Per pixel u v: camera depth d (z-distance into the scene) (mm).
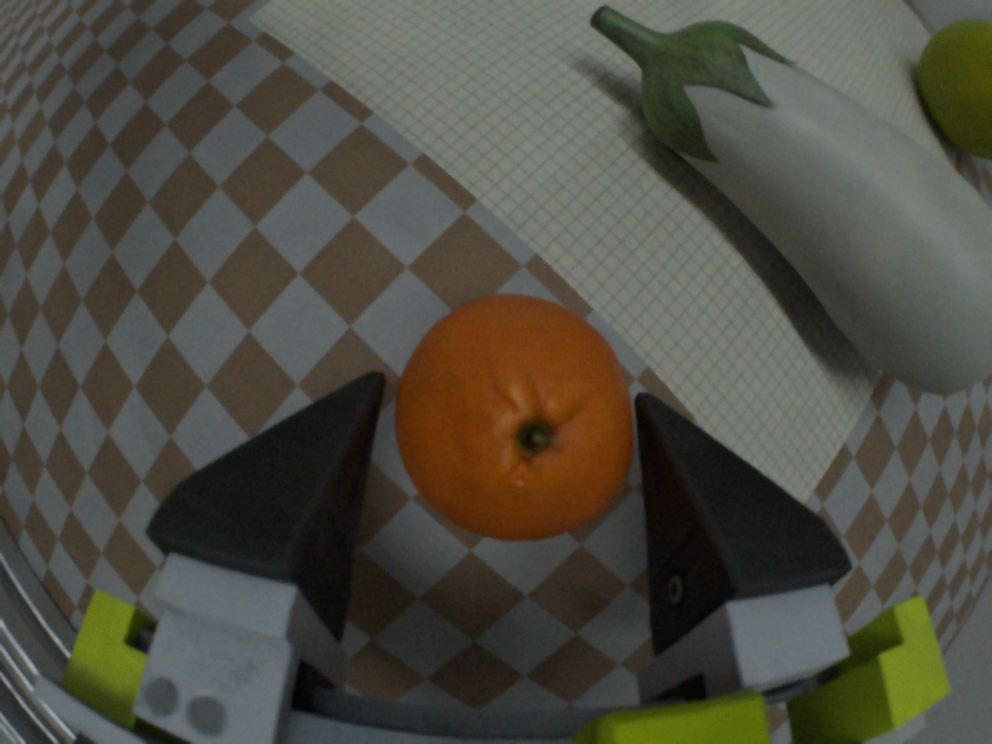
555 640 133
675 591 70
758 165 98
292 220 129
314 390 129
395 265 130
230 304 128
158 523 52
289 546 53
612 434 87
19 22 112
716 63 87
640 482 134
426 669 131
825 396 138
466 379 85
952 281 70
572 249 133
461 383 85
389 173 130
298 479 67
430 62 130
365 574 130
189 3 124
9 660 80
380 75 130
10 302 120
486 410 81
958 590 149
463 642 132
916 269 77
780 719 140
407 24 130
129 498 125
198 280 127
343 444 77
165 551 53
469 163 131
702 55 89
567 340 89
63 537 122
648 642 135
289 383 129
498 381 81
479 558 132
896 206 76
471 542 132
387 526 130
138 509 125
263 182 128
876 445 141
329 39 128
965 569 149
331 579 67
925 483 144
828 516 139
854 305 100
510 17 132
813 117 82
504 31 132
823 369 138
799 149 88
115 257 124
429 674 131
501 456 80
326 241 129
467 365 86
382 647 130
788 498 69
